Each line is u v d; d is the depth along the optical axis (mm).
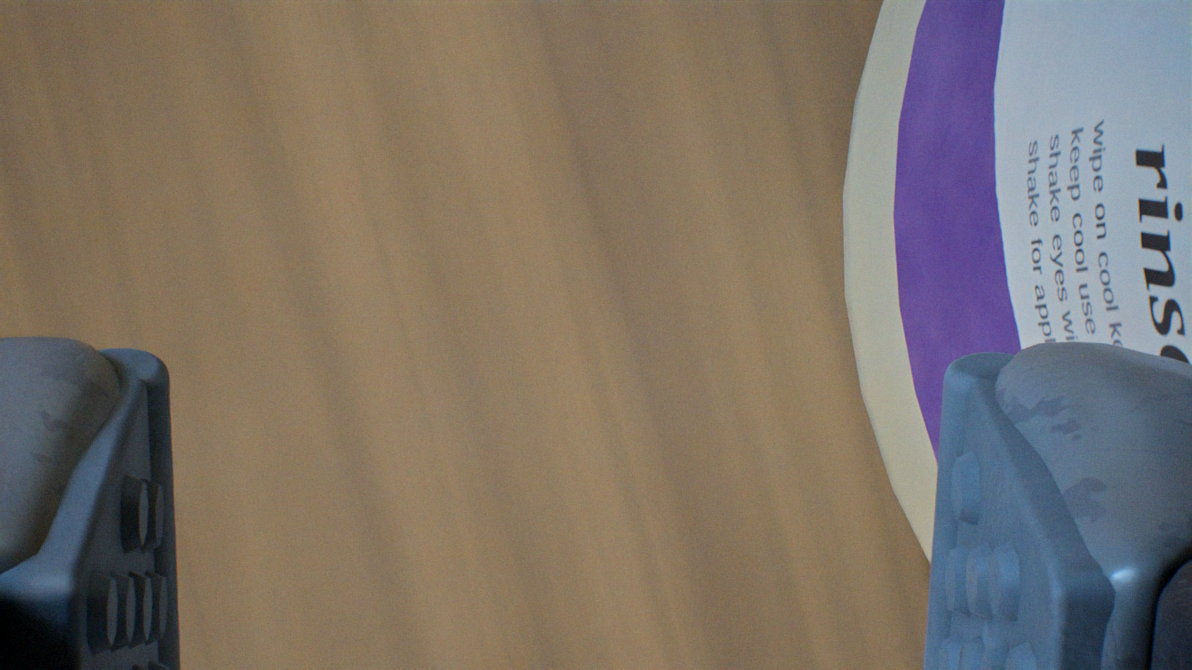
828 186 354
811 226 353
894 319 331
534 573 342
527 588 342
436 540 339
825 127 354
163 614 121
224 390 334
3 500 107
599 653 344
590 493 344
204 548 332
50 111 330
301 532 335
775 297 352
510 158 344
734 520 349
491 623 341
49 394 115
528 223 344
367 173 339
